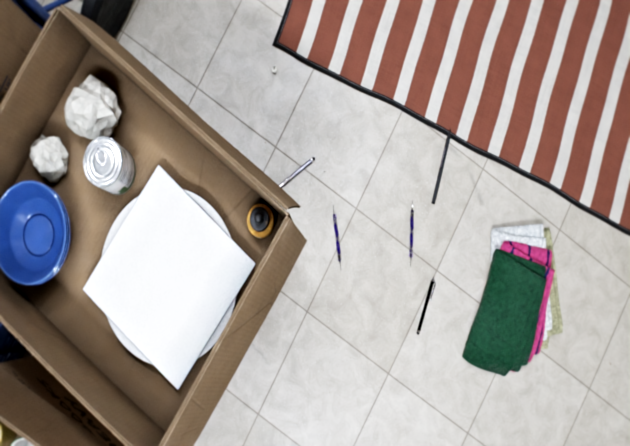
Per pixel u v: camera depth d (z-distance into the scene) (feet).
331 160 5.964
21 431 4.285
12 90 4.117
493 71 5.992
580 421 5.848
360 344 5.882
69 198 4.741
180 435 4.205
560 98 5.981
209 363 4.031
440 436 5.841
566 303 5.902
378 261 5.919
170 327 4.584
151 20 6.028
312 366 5.872
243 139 5.972
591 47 6.007
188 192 4.643
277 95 5.993
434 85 5.984
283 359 5.874
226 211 4.738
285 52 6.001
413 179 5.956
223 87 5.996
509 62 5.997
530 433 5.843
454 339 5.885
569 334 5.888
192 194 4.642
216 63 6.007
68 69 4.668
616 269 5.918
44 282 4.487
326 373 5.869
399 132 5.978
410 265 5.901
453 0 6.025
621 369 5.872
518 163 5.950
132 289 4.597
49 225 4.613
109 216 4.734
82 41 4.650
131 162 4.641
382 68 5.991
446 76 5.988
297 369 5.870
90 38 4.245
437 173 5.960
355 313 5.896
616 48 6.008
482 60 5.997
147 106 4.776
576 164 5.950
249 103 5.989
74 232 4.728
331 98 5.992
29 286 4.708
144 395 4.671
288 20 6.011
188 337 4.581
